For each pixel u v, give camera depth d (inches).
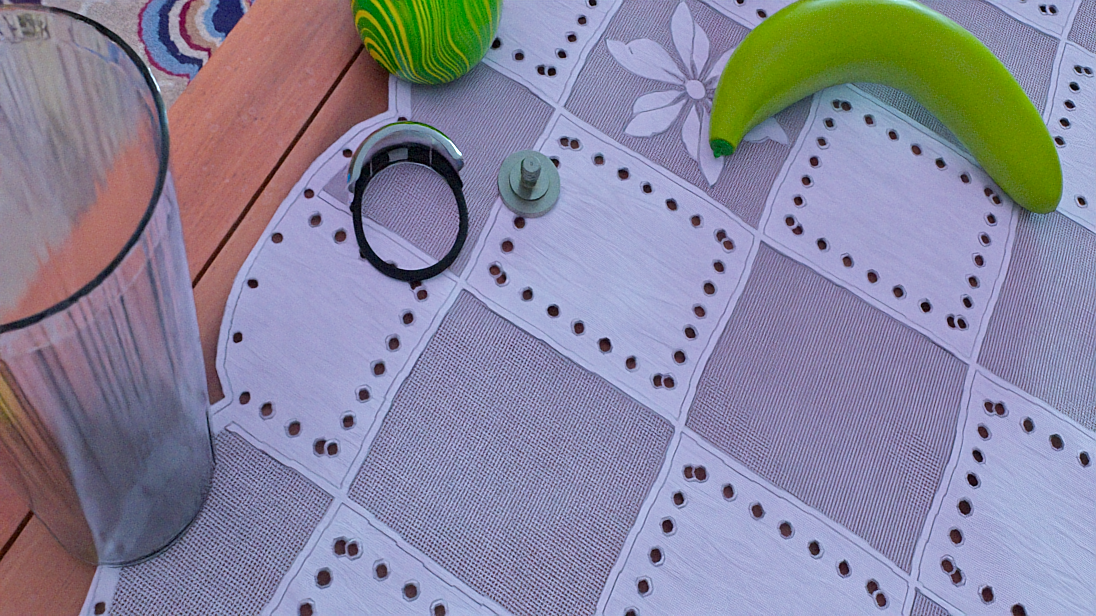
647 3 21.71
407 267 18.33
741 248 19.42
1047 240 20.55
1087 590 17.37
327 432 16.88
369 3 18.87
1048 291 19.88
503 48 20.67
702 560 16.69
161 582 15.55
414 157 19.13
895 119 21.24
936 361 19.04
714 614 16.35
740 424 17.82
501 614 15.96
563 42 20.96
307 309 17.69
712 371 18.37
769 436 17.82
